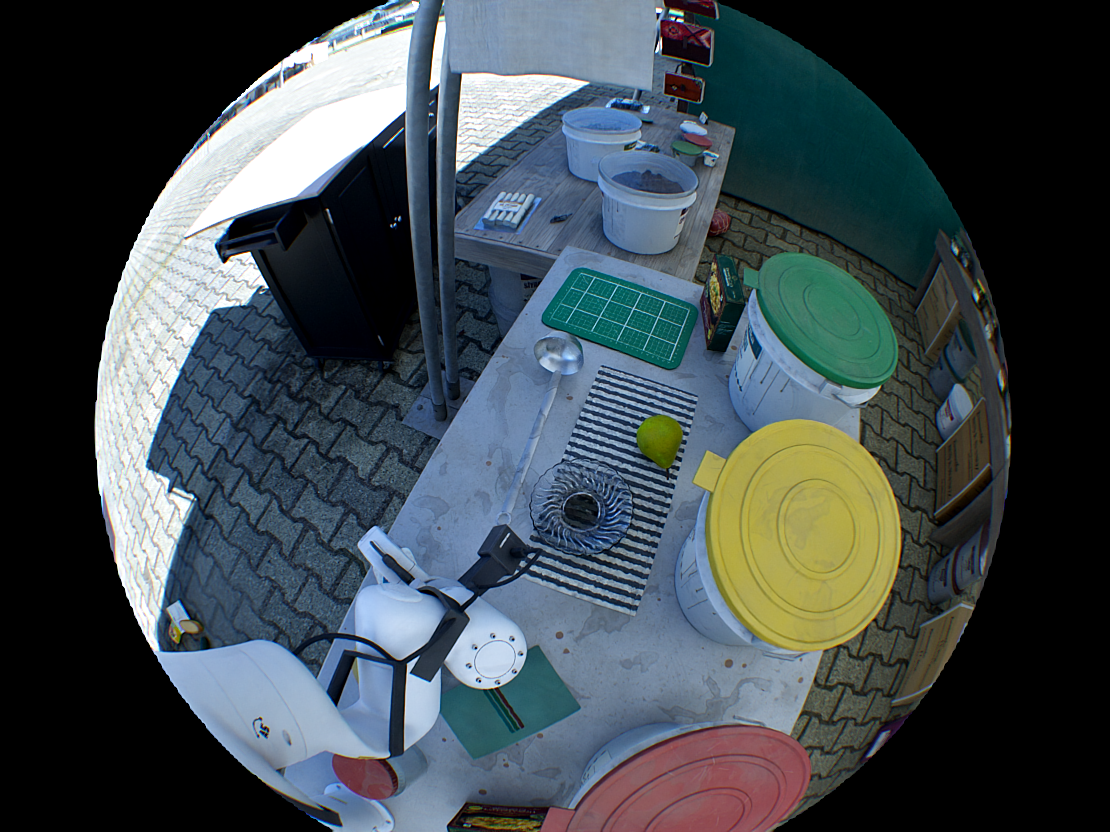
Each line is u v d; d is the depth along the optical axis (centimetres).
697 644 55.6
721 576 37.6
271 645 19.9
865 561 37.2
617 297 86.2
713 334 76.2
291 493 151.9
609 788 28.2
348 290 136.4
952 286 145.2
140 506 144.0
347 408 169.9
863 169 169.5
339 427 165.7
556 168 146.0
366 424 166.2
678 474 68.4
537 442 71.3
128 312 240.4
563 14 26.7
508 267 129.2
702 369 78.0
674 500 66.3
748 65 152.0
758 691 51.1
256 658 17.6
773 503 41.1
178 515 144.6
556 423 73.0
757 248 218.1
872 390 53.3
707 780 27.7
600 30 28.0
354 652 29.4
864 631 120.6
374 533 48.0
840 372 48.7
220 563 135.8
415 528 64.6
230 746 8.3
